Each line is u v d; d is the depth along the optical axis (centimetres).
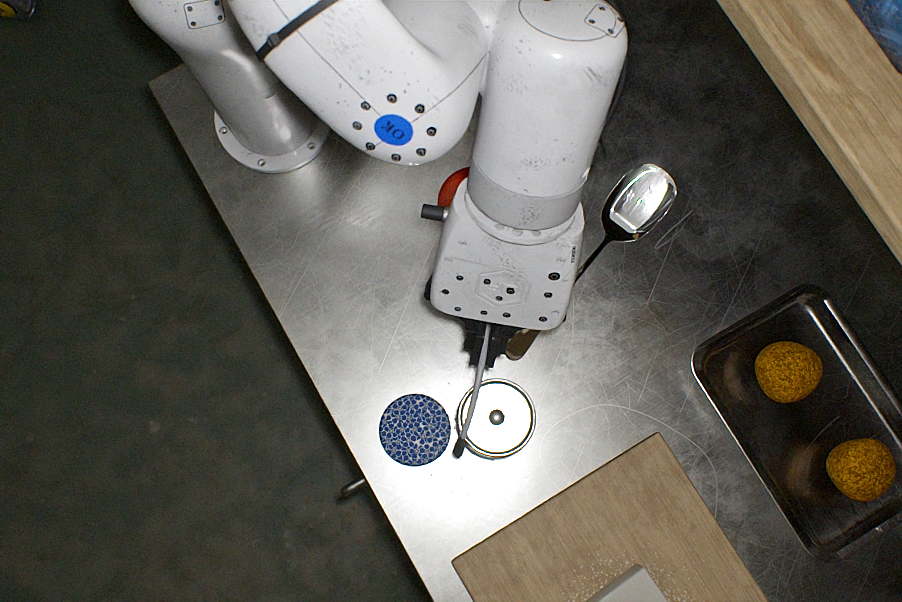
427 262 87.8
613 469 82.3
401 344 86.3
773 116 90.5
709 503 83.2
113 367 176.6
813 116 48.8
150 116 186.6
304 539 170.1
